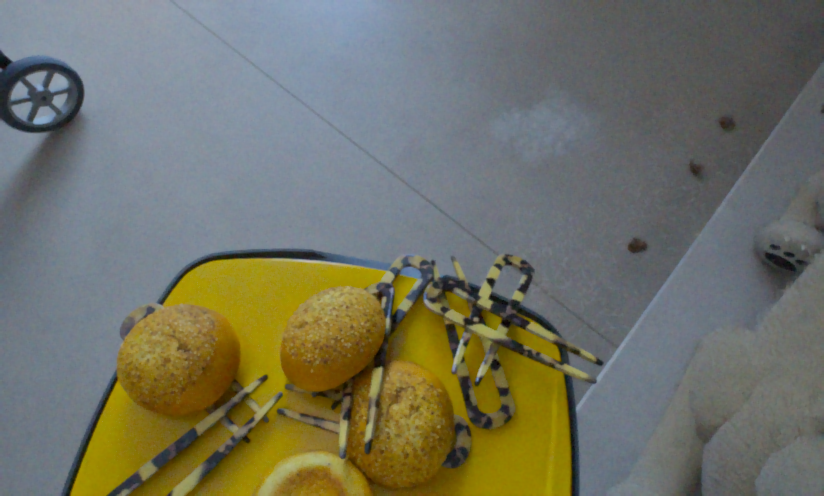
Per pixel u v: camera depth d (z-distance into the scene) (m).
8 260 0.875
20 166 0.939
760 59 1.030
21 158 0.945
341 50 1.035
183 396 0.308
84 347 0.823
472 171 0.938
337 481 0.285
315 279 0.381
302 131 0.967
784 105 0.991
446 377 0.349
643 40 1.046
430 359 0.355
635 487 0.612
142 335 0.316
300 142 0.959
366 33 1.051
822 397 0.528
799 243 0.696
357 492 0.282
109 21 1.061
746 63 1.026
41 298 0.851
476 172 0.937
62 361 0.815
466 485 0.317
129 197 0.918
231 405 0.326
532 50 1.036
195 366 0.311
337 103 0.990
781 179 0.850
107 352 0.820
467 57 1.030
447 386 0.346
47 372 0.809
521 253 0.882
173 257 0.877
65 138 0.961
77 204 0.912
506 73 1.016
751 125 0.975
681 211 0.911
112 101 0.990
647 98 0.996
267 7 1.075
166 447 0.322
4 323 0.836
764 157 0.864
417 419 0.297
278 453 0.322
